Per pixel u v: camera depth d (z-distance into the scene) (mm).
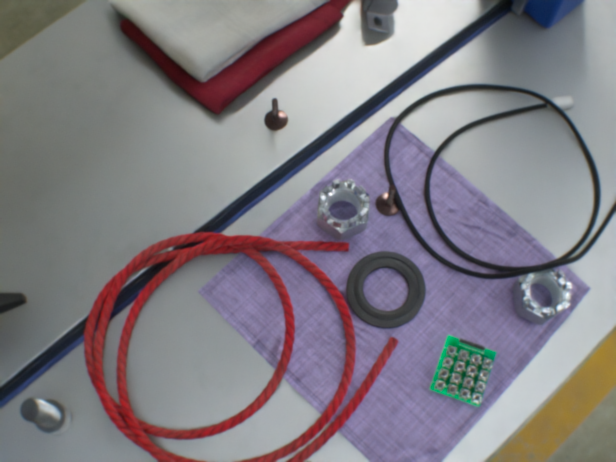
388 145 679
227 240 619
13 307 591
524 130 695
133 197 662
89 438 577
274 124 691
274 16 715
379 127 692
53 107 700
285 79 713
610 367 1350
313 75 715
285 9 720
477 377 596
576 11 756
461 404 591
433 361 605
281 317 619
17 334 610
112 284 621
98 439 577
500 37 739
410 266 631
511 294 629
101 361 592
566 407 1321
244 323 617
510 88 704
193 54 687
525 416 588
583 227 655
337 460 574
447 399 593
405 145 685
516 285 617
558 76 721
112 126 692
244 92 707
